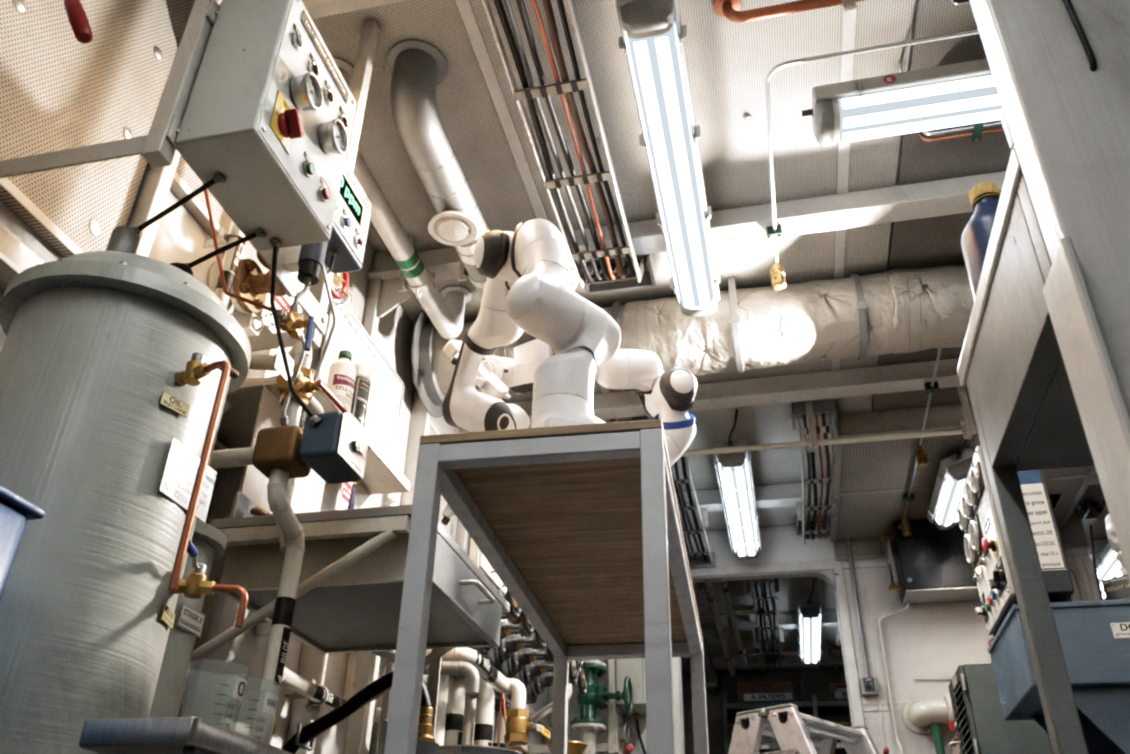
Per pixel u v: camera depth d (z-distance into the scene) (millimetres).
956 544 4863
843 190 3006
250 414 2166
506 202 3098
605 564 1897
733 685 8144
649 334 3392
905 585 4817
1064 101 913
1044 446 1152
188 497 1387
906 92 2443
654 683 1206
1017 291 1012
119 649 1220
